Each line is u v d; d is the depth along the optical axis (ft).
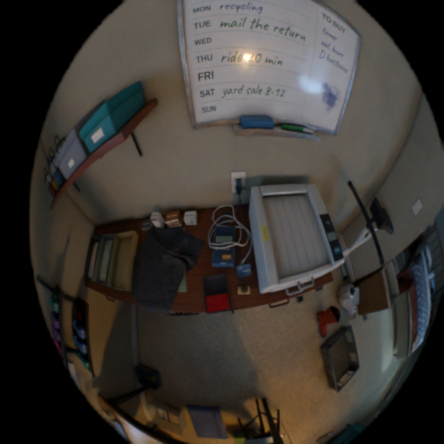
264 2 0.295
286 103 1.145
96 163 1.077
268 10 0.366
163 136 1.267
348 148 1.592
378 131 1.165
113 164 1.253
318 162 1.855
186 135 1.342
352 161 1.805
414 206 1.018
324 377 2.280
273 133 1.221
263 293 1.738
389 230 1.774
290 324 3.481
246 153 1.672
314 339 3.120
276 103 1.150
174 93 0.939
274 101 1.133
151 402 1.556
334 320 2.581
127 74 0.548
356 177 2.146
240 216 2.338
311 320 3.464
